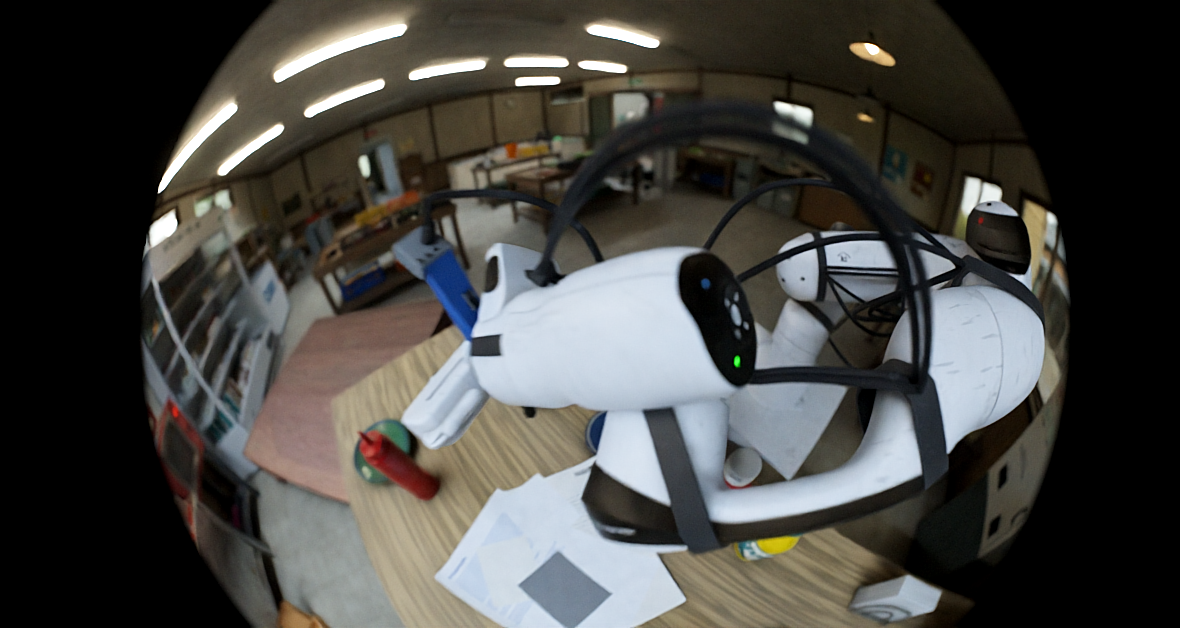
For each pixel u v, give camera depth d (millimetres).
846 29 814
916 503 781
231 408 792
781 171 4192
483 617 255
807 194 3712
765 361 564
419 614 230
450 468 460
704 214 4083
